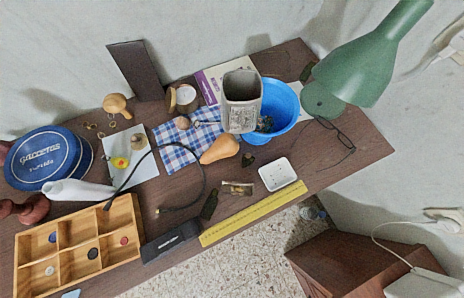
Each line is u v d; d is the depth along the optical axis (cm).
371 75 23.9
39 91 43.8
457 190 45.1
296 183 46.1
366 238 79.4
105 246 40.2
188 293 100.1
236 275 103.0
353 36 53.3
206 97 54.9
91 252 40.2
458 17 34.1
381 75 23.9
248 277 102.7
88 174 47.3
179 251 41.0
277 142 50.4
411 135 49.6
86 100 51.8
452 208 47.5
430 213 52.4
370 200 73.0
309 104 52.6
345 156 48.9
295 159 48.6
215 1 43.0
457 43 33.5
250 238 109.7
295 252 100.5
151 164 48.1
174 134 51.2
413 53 42.2
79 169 44.5
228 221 42.9
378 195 68.3
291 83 57.5
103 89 51.0
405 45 43.0
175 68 55.4
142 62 45.0
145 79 48.9
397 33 22.3
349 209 88.0
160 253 33.8
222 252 107.1
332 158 48.7
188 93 51.5
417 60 42.1
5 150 44.2
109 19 37.1
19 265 37.6
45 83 42.7
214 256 106.4
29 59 37.2
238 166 48.0
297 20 59.8
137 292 100.3
